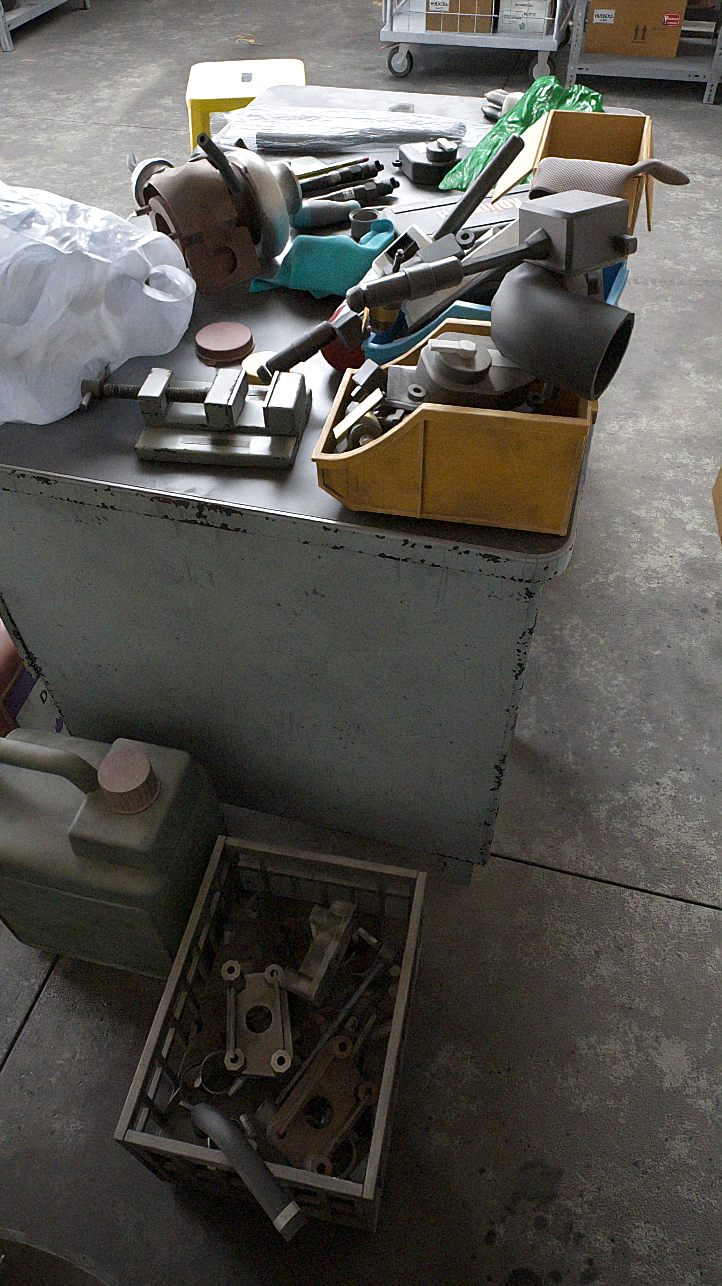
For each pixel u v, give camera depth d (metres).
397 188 1.295
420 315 0.863
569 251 0.655
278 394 0.839
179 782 1.034
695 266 2.705
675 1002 1.221
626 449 2.082
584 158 0.990
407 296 0.660
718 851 1.375
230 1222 1.057
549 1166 1.091
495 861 1.370
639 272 2.685
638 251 2.781
